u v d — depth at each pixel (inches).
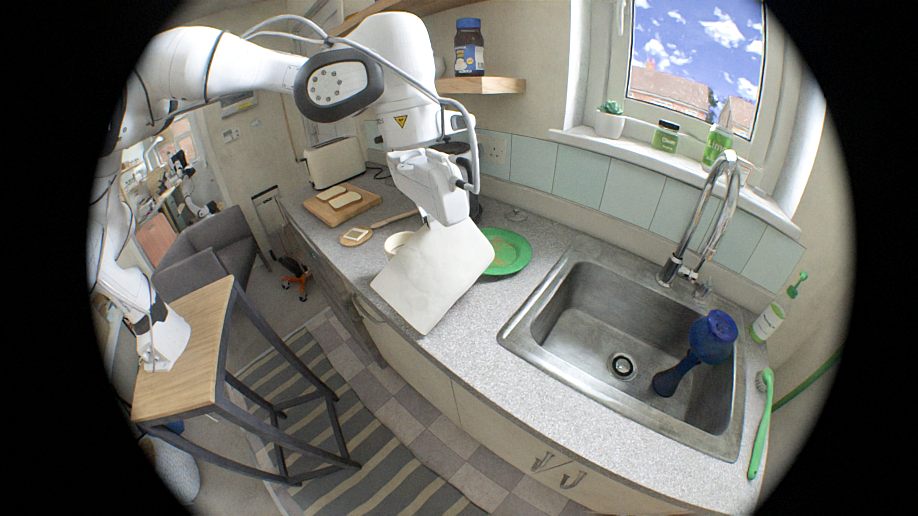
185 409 9.07
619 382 19.62
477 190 9.60
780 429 8.47
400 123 10.77
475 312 19.07
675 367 16.76
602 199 24.65
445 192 11.35
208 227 51.85
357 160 41.32
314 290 68.89
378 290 16.24
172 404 8.56
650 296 20.40
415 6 20.09
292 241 81.97
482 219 29.74
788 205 11.21
